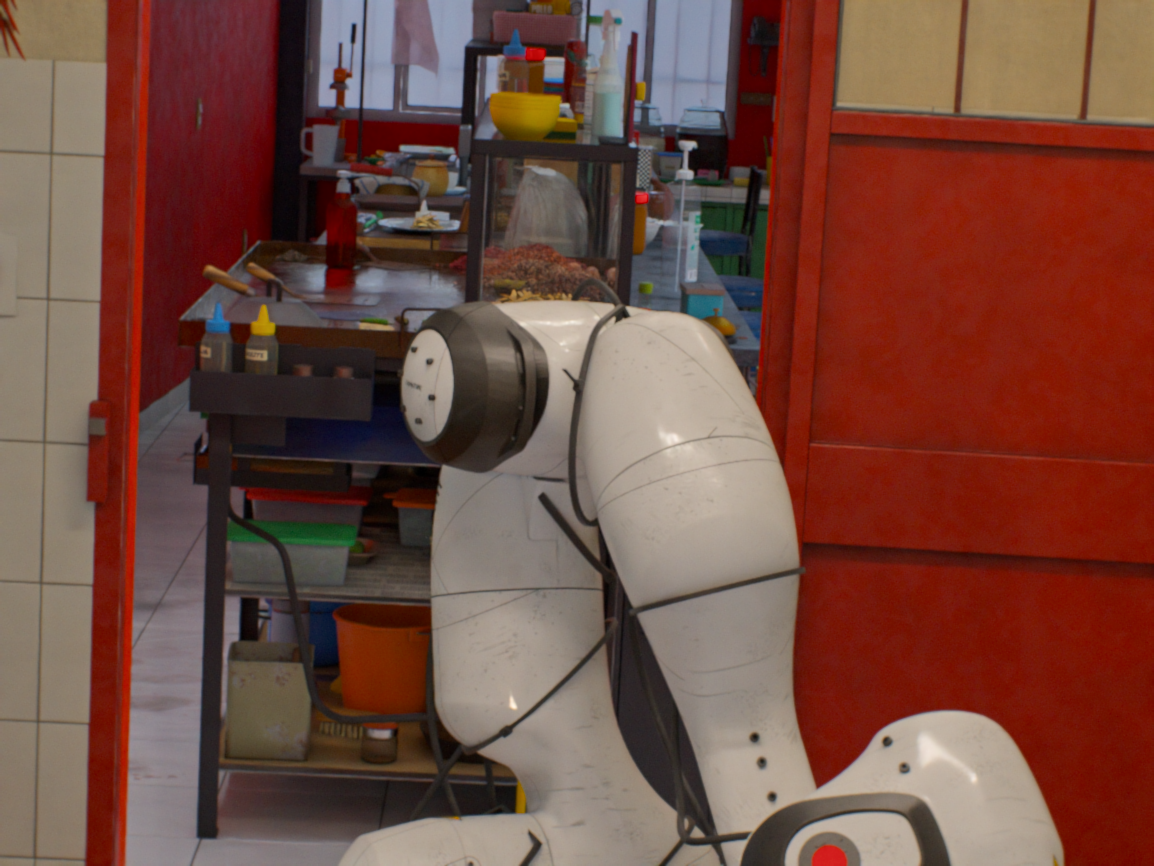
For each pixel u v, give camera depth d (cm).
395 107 1287.5
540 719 175.6
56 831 408.1
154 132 1003.6
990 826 148.9
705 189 1232.2
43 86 390.9
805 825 148.0
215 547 544.6
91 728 405.7
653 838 177.7
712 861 179.9
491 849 174.8
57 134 392.0
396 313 588.6
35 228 394.1
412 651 590.0
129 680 418.0
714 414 160.7
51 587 402.3
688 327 164.9
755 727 163.4
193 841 551.7
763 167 1288.5
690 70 1288.8
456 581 177.9
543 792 179.7
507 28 979.8
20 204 393.5
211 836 553.8
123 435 398.9
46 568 401.9
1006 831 148.8
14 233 394.2
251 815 570.4
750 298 915.2
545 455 171.0
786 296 397.1
